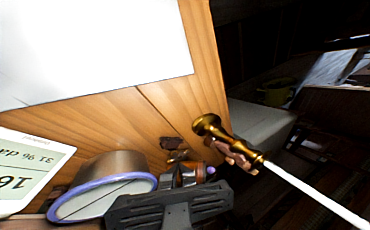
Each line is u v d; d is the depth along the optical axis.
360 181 1.048
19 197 0.091
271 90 1.383
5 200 0.085
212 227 0.838
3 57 0.082
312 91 2.303
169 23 0.117
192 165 0.260
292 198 1.591
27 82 0.094
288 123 0.597
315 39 1.581
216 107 0.254
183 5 0.125
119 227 0.114
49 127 0.130
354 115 2.052
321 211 0.935
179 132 0.243
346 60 2.754
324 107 2.334
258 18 0.971
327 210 0.936
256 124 0.623
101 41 0.101
